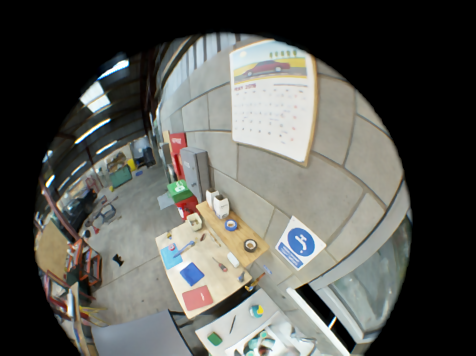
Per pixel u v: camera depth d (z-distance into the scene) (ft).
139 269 5.857
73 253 3.247
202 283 2.786
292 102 0.455
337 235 0.708
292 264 1.392
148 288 5.129
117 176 13.906
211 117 1.342
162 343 1.659
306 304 1.339
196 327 3.980
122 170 13.968
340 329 0.736
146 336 1.697
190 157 2.057
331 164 0.541
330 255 0.831
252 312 2.011
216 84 0.809
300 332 1.627
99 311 3.240
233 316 2.201
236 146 1.331
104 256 6.211
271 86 0.453
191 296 2.515
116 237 7.548
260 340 2.030
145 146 19.228
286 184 1.024
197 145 2.189
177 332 1.946
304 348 1.253
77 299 1.631
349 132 0.258
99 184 16.357
